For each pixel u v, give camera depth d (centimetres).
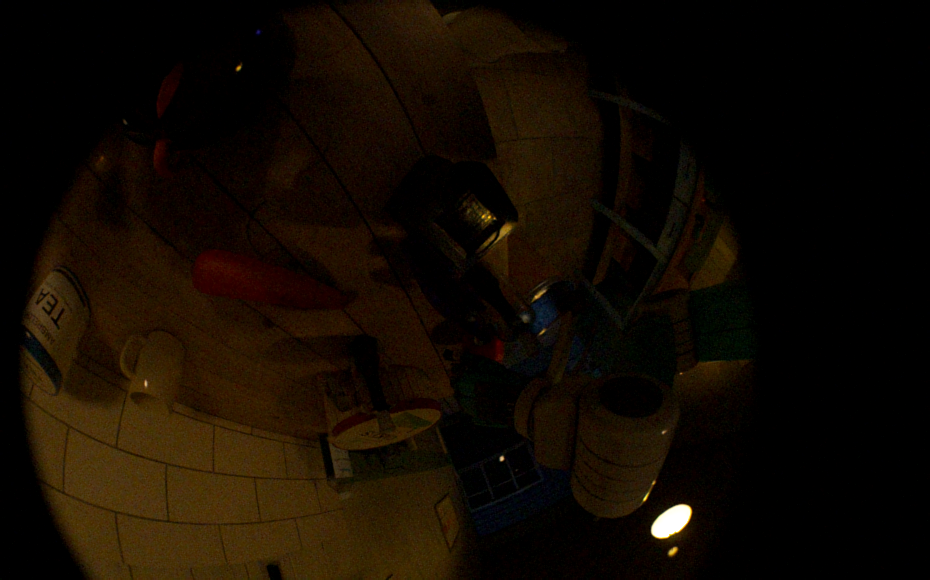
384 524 71.4
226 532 23.0
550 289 67.8
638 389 5.2
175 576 9.0
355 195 13.8
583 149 49.1
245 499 31.2
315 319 24.0
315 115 7.2
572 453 8.6
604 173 59.7
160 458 18.9
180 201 7.7
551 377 11.5
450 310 9.3
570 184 76.1
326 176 11.8
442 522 127.8
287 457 48.3
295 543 34.7
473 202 11.1
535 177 75.7
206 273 11.3
